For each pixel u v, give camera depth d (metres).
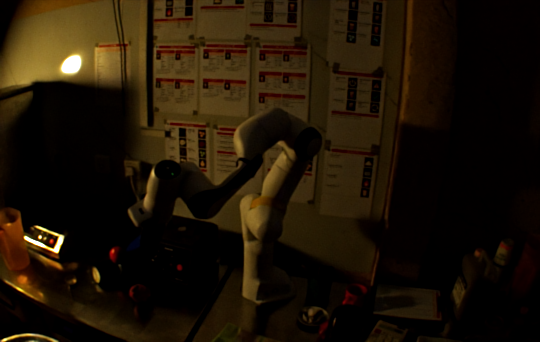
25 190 1.691
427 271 1.579
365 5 1.316
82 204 1.944
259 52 1.469
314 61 1.432
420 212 1.386
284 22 1.410
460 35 1.255
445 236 1.510
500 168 1.360
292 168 1.305
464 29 1.242
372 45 1.357
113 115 1.721
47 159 1.923
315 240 1.660
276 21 1.416
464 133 1.366
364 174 1.515
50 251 1.541
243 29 1.456
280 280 1.436
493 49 1.229
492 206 1.415
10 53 1.792
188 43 1.527
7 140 1.524
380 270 1.501
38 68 1.762
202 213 1.015
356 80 1.413
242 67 1.505
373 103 1.423
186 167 1.042
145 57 1.573
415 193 1.370
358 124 1.462
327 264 1.682
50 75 1.752
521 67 1.210
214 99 1.574
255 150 1.106
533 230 1.383
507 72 1.238
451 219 1.481
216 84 1.552
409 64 1.240
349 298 1.322
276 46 1.446
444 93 1.235
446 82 1.221
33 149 1.735
